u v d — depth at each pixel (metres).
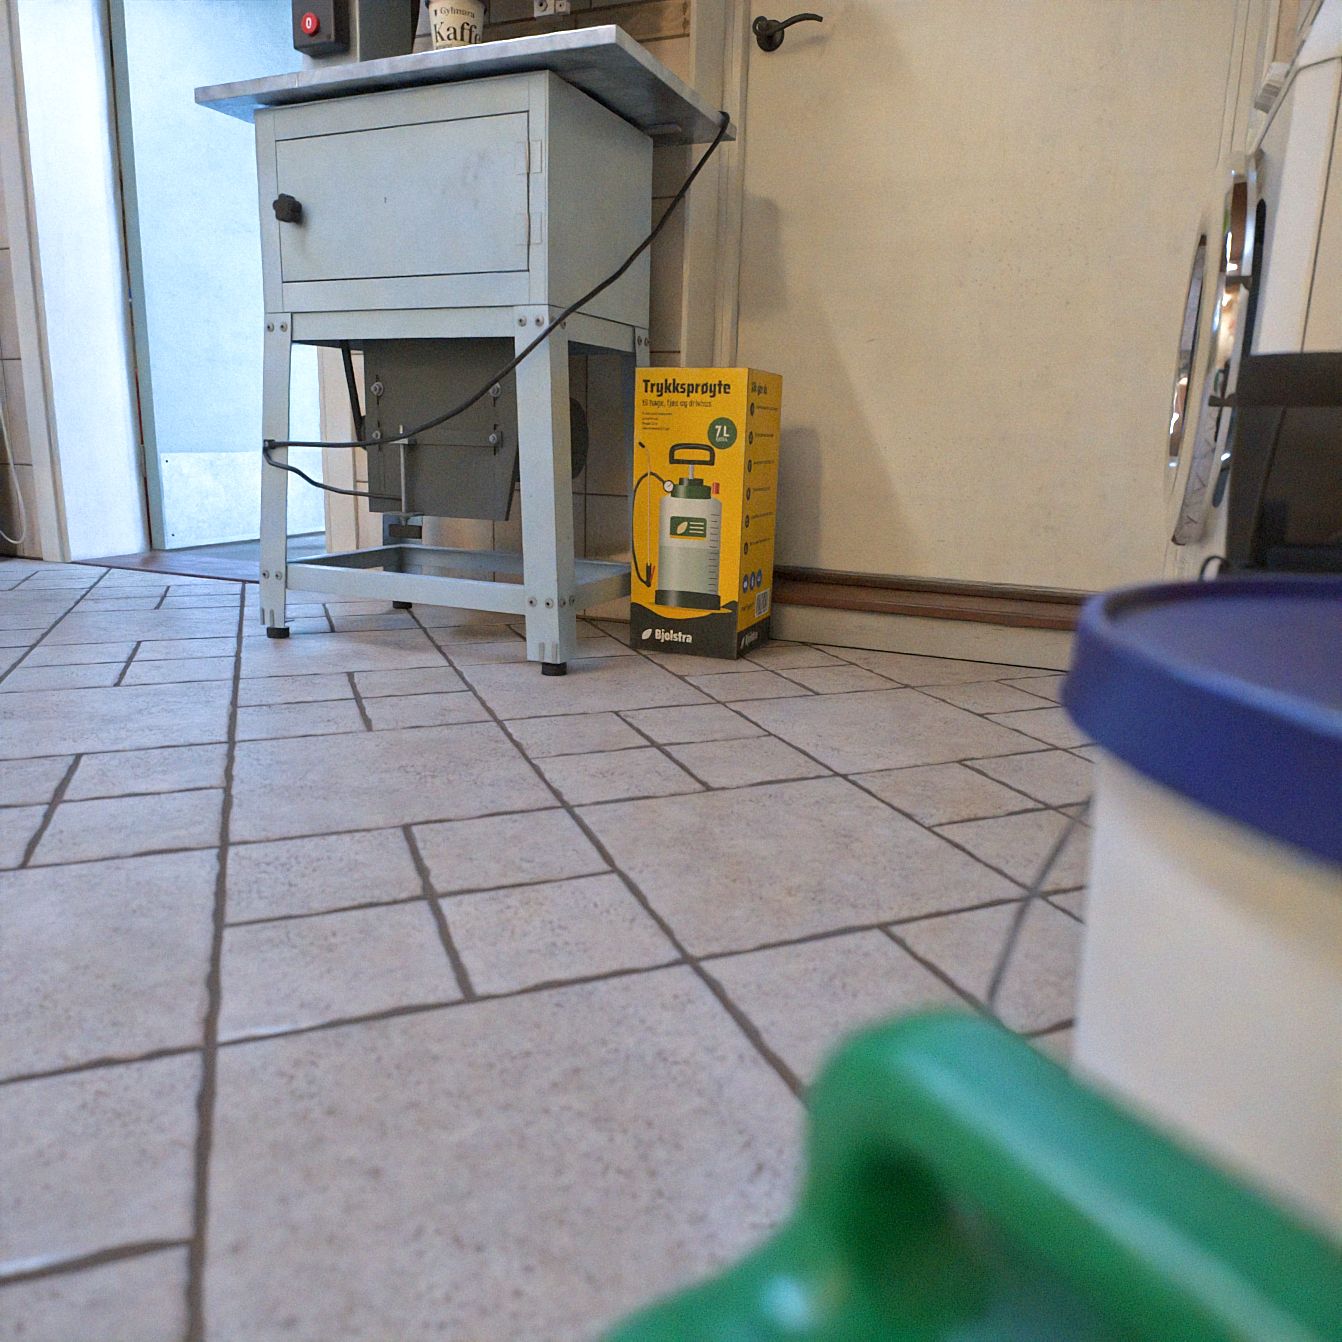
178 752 1.105
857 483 1.868
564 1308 0.418
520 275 1.396
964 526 1.808
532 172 1.356
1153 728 0.235
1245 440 0.696
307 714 1.265
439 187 1.416
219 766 1.065
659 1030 0.619
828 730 1.262
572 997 0.652
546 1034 0.611
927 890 0.822
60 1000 0.627
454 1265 0.438
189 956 0.686
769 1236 0.180
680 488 1.605
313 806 0.962
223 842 0.880
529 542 1.466
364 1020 0.623
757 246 1.849
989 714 1.367
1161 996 0.253
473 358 1.549
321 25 1.512
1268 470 0.680
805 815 0.978
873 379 1.817
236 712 1.272
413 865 0.841
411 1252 0.444
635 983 0.671
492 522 2.000
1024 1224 0.128
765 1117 0.541
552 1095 0.554
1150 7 1.533
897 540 1.861
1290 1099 0.214
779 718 1.309
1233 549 0.717
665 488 1.614
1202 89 1.529
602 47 1.253
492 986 0.662
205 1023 0.612
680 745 1.185
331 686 1.402
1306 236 0.860
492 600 1.514
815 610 1.774
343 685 1.409
